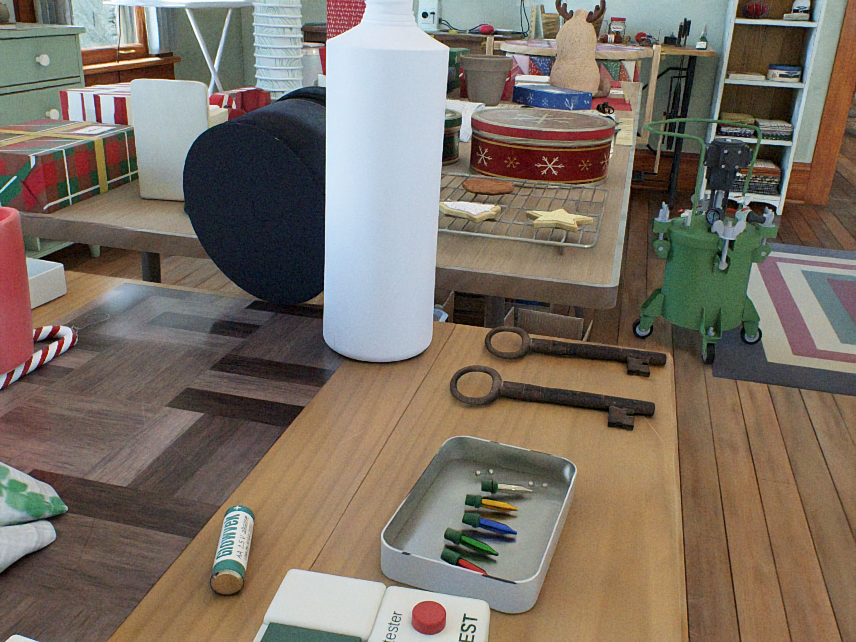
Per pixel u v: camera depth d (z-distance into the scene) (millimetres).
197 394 529
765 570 1500
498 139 1032
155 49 3774
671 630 351
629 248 3368
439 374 573
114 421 493
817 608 1411
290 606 310
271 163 605
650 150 4247
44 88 2593
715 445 1912
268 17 1285
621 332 2527
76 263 2911
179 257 3020
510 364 593
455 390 536
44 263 682
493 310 992
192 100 856
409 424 506
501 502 418
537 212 813
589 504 435
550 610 359
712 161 2248
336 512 419
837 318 2703
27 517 389
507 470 456
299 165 592
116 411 504
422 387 553
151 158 885
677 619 357
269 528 404
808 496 1731
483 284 721
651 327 2470
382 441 486
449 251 773
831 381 2250
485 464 461
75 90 1043
